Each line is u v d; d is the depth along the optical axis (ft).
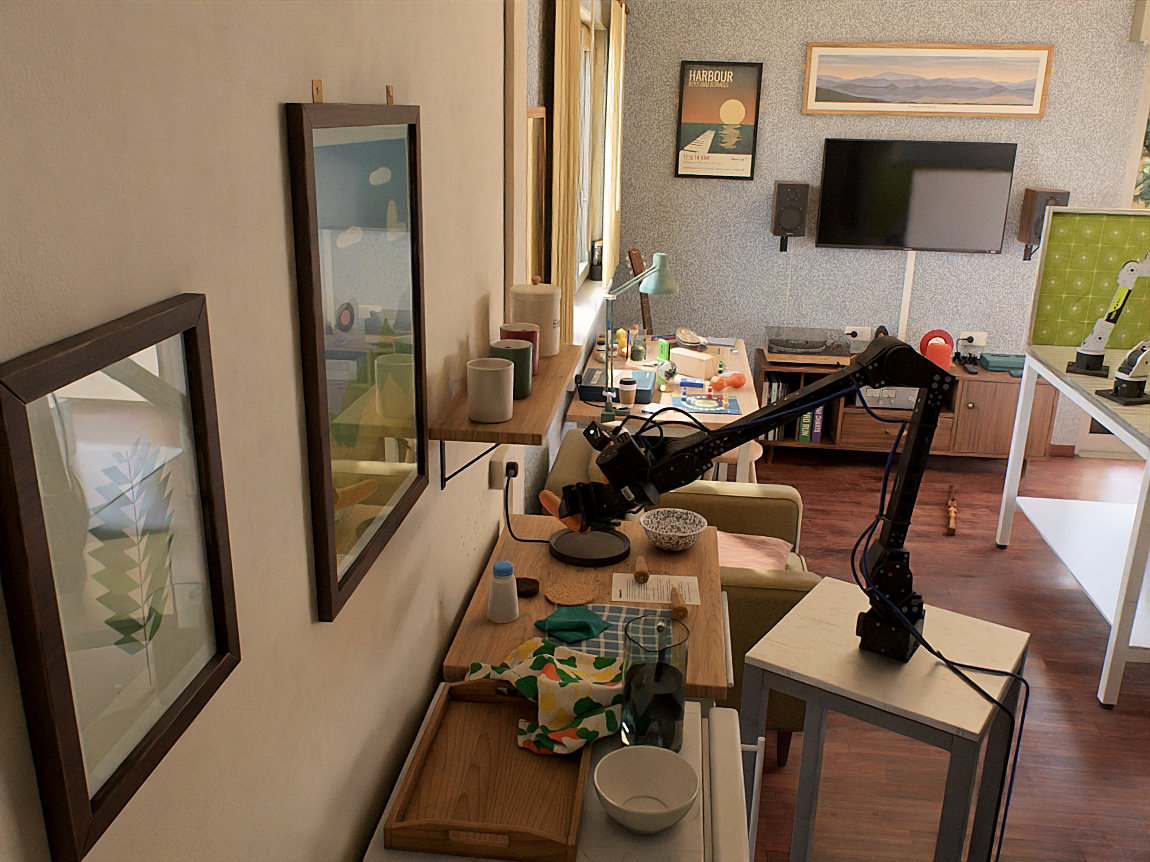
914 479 5.711
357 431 4.139
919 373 5.422
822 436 17.753
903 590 5.828
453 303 5.883
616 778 4.786
